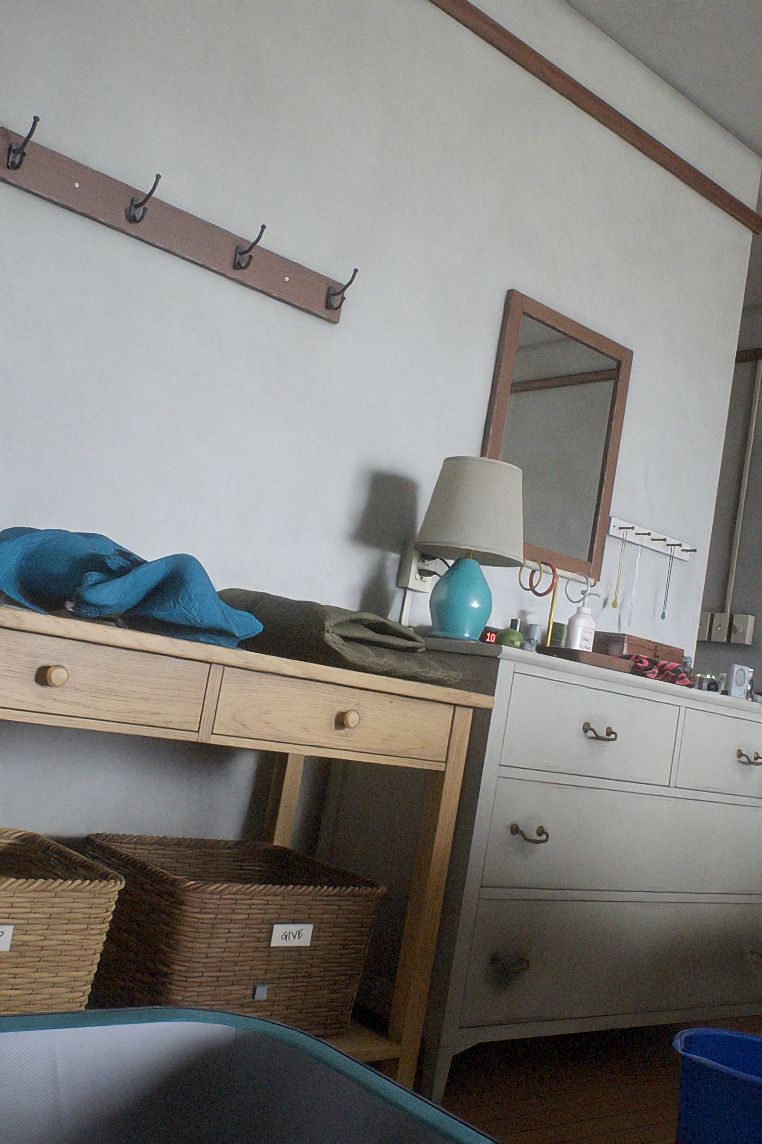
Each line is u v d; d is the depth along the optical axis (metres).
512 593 2.895
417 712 1.948
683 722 2.553
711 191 3.379
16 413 2.049
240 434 2.357
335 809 2.450
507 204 2.847
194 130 2.269
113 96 2.155
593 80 3.046
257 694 1.735
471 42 2.753
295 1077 0.303
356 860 2.376
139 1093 0.303
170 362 2.248
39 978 1.583
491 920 2.169
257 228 2.371
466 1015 2.132
